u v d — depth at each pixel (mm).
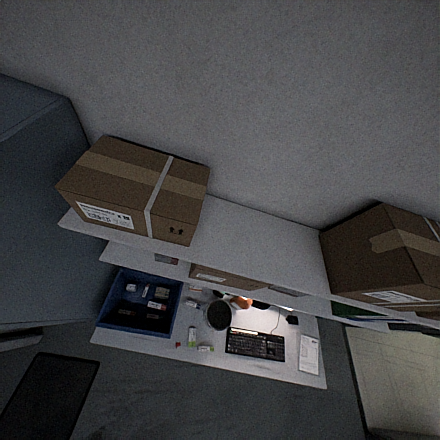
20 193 364
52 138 397
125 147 427
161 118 411
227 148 445
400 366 2238
